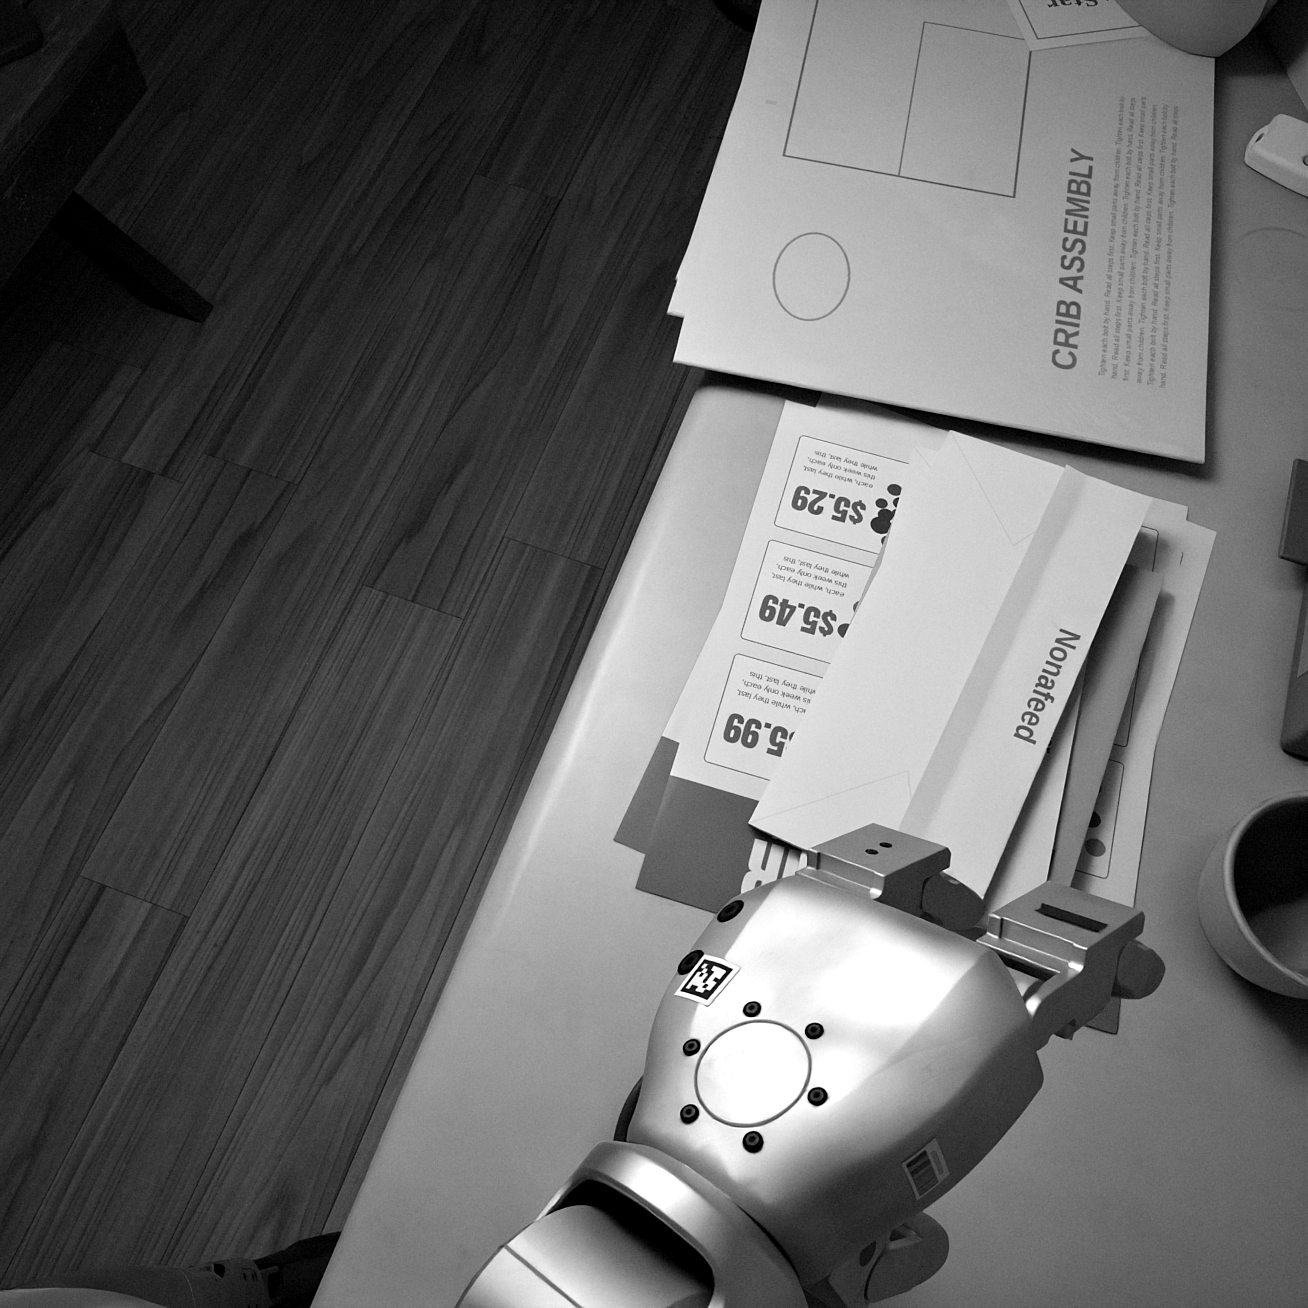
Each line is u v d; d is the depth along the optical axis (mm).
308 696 1543
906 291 656
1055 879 528
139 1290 728
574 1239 250
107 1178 1311
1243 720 577
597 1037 508
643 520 619
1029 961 293
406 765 1510
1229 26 708
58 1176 1310
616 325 1796
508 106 1966
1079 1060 511
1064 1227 485
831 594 595
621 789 552
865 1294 305
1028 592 574
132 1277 732
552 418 1726
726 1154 257
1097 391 634
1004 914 305
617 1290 237
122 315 1772
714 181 686
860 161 691
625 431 1721
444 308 1798
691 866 538
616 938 525
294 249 1833
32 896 1429
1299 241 699
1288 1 747
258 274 1811
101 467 1668
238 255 1824
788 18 736
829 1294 301
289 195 1875
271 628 1579
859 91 713
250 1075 1358
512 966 519
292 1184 1314
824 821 537
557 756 560
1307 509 602
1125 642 576
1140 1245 483
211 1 2040
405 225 1859
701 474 622
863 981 279
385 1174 486
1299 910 532
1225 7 698
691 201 1898
